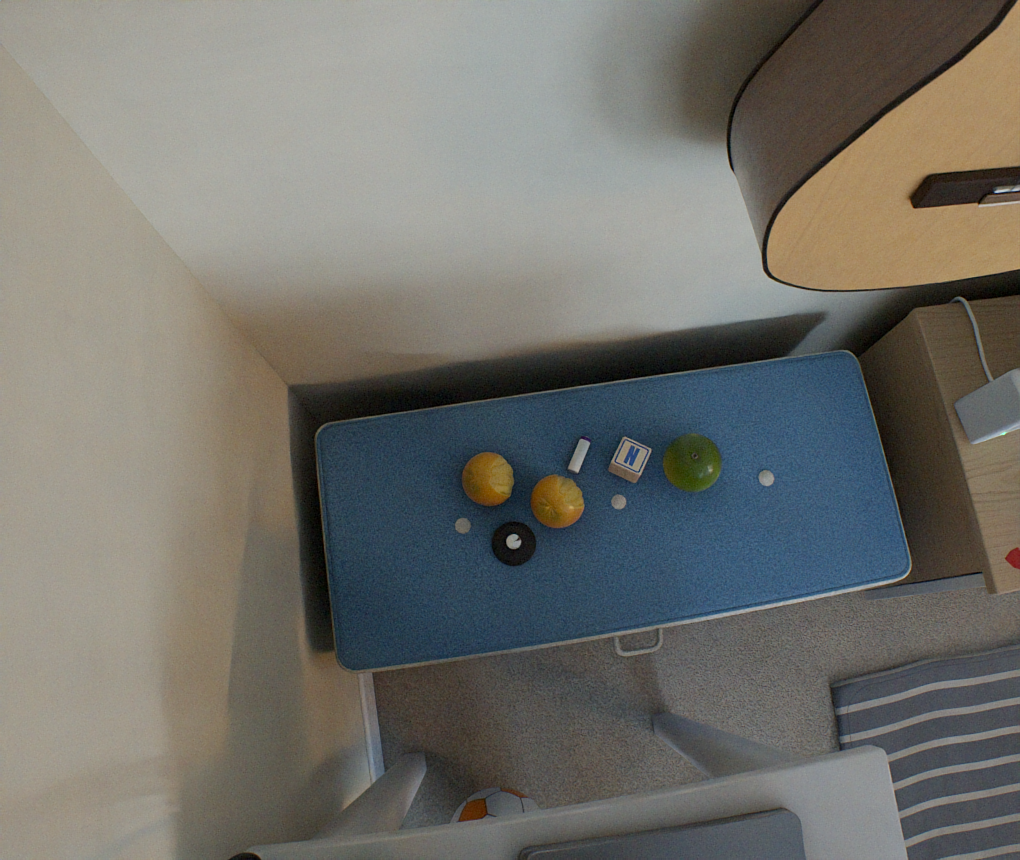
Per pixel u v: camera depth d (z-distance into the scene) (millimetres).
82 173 499
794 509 960
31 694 363
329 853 550
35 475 401
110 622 458
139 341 568
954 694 1261
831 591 936
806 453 981
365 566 945
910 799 1215
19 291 407
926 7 351
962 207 475
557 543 949
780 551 945
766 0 474
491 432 991
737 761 745
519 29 476
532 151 611
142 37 428
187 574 597
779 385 1008
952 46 340
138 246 586
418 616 926
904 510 1087
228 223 639
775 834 535
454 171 622
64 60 432
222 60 459
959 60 336
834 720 1262
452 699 1279
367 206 652
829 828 552
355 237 698
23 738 349
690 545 948
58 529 416
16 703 349
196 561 621
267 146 550
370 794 883
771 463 977
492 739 1261
